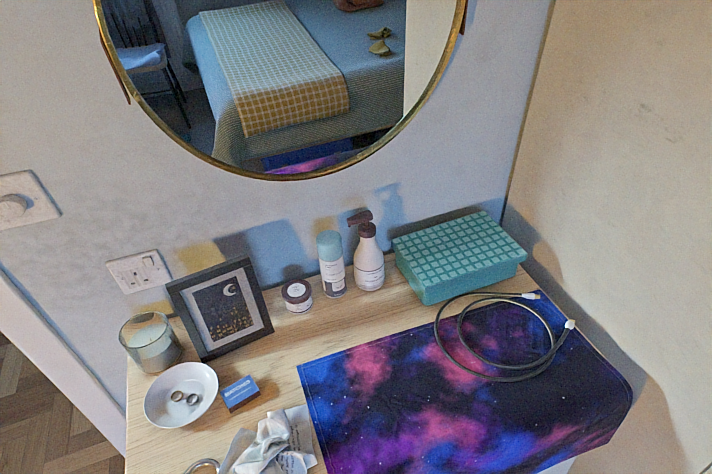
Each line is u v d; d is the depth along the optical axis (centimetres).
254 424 78.4
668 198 68.4
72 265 83.1
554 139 86.2
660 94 65.4
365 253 90.8
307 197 89.3
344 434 75.9
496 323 89.2
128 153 73.2
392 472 71.5
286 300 91.4
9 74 62.5
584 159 80.8
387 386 81.3
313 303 95.8
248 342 89.3
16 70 62.4
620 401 78.8
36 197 72.6
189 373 85.0
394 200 97.1
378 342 87.8
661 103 65.6
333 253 87.4
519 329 87.9
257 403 81.0
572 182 84.9
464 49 80.0
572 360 82.8
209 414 80.4
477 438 74.1
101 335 95.7
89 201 76.4
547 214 93.9
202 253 90.1
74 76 64.6
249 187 83.8
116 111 68.8
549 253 96.9
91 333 94.5
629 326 82.4
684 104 62.8
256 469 68.5
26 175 70.2
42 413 190.8
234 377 85.0
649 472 89.8
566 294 95.6
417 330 89.1
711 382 71.3
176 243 86.7
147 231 83.2
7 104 64.5
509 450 76.4
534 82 89.2
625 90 70.1
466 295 93.9
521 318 89.6
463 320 90.1
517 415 76.0
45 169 71.2
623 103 70.9
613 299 83.9
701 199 64.1
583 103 77.8
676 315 73.0
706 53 59.0
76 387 100.6
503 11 78.1
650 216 71.9
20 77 63.0
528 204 98.8
